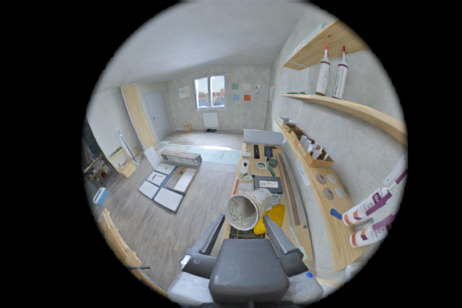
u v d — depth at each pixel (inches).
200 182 59.26
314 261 7.87
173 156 69.02
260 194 6.91
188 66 62.84
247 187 26.49
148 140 79.72
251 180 29.17
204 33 20.03
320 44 5.69
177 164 71.98
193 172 64.39
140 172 55.75
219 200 49.71
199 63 62.53
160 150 89.24
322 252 7.73
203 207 44.65
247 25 17.22
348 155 9.72
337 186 9.98
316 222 13.96
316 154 13.57
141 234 18.68
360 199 5.67
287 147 41.27
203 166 72.78
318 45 6.23
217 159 81.15
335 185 10.32
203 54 45.21
